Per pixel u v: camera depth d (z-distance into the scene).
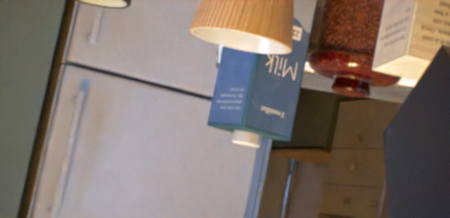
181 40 3.046
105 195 2.948
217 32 1.128
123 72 2.982
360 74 1.252
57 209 2.838
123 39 2.984
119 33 2.981
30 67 2.933
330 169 6.222
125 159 2.973
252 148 3.111
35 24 2.942
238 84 1.193
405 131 0.088
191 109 3.048
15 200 2.904
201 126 3.057
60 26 3.128
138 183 2.983
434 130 0.084
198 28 1.065
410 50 0.794
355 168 5.940
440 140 0.082
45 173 2.892
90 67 2.975
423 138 0.085
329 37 1.264
